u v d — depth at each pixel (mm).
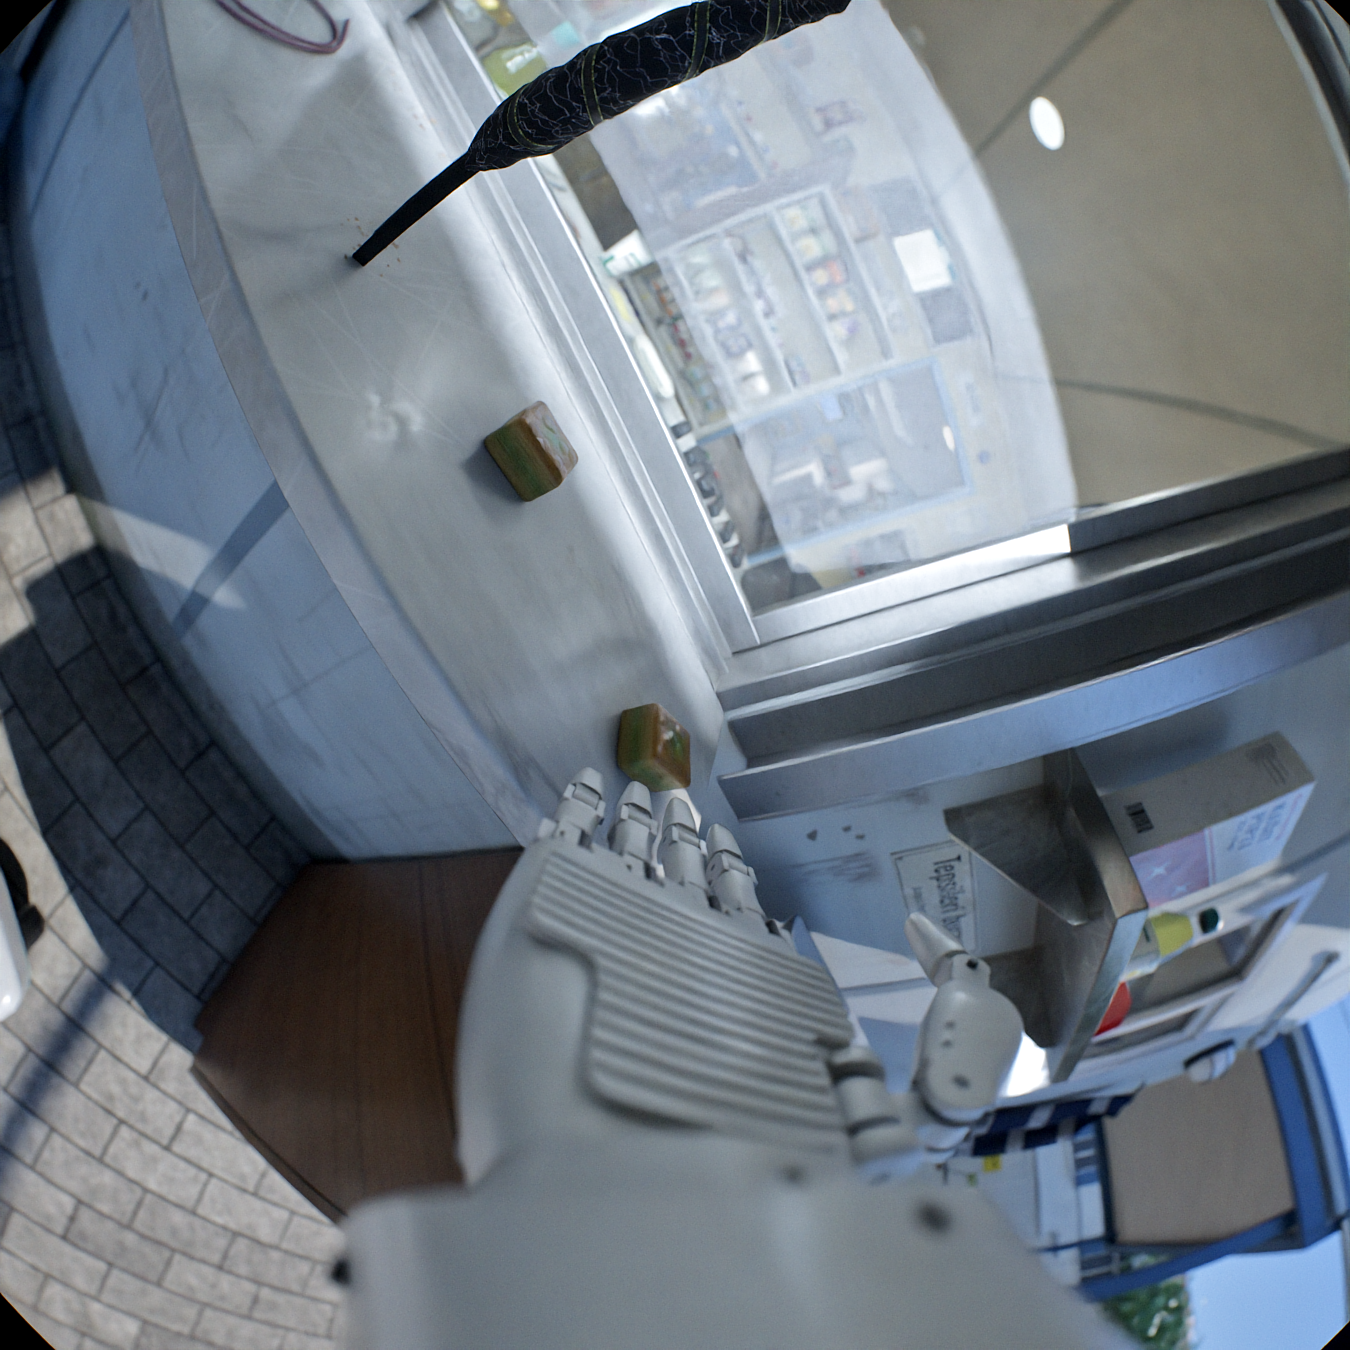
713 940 100
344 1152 306
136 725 620
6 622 388
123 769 578
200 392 390
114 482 486
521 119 107
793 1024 82
